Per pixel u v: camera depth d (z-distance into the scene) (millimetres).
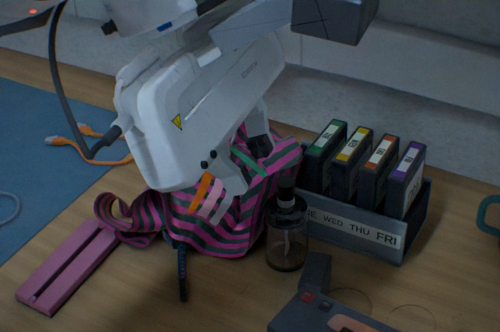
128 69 451
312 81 1031
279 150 860
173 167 459
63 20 1250
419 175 831
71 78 1257
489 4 813
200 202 874
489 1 811
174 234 873
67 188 987
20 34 1344
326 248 868
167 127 454
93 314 792
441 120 947
